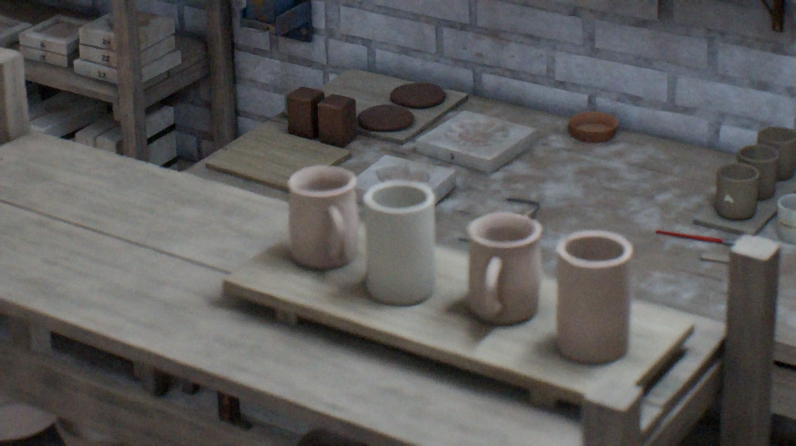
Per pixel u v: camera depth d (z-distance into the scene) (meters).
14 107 2.746
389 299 2.165
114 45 4.647
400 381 2.081
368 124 4.255
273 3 4.580
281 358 2.139
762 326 2.084
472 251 2.111
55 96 5.072
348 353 2.143
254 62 4.855
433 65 4.515
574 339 2.022
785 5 3.922
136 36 4.542
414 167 3.994
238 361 2.137
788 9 3.920
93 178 2.612
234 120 4.936
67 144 2.724
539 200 3.918
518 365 2.032
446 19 4.459
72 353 5.103
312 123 4.241
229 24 4.846
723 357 2.135
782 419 4.229
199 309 2.254
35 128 4.888
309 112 4.228
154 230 2.455
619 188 3.952
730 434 2.151
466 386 2.065
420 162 4.016
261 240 2.415
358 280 2.229
